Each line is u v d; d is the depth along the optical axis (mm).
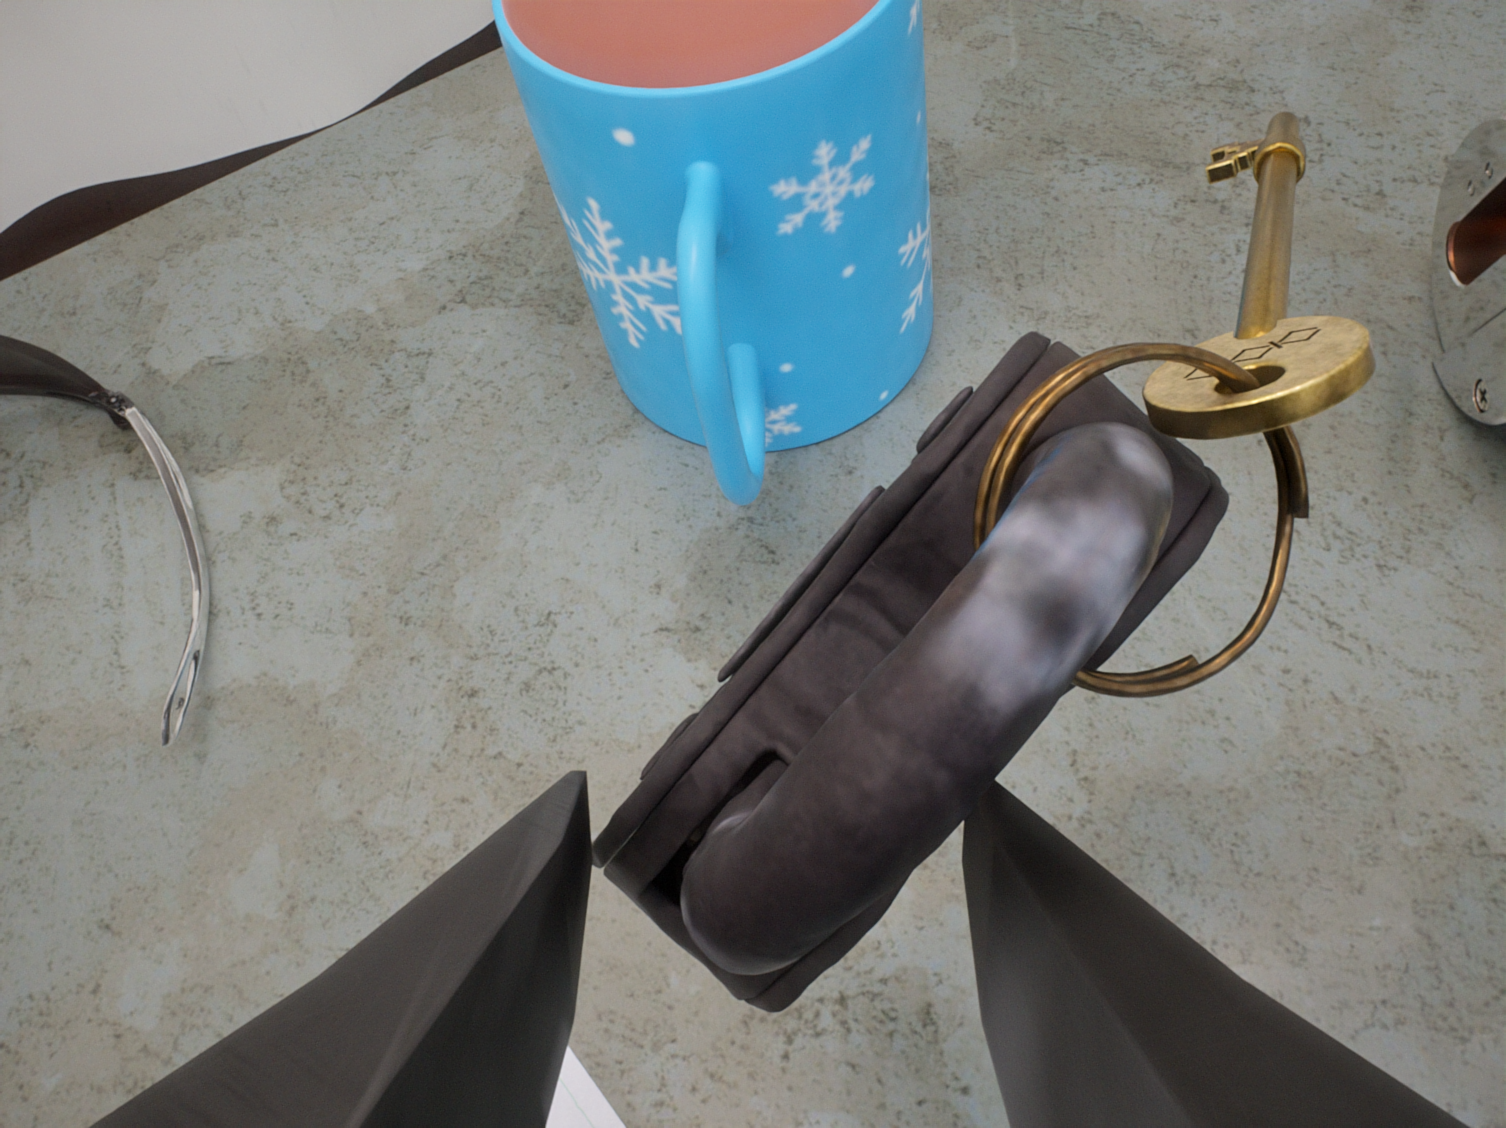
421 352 407
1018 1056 104
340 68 463
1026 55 444
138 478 394
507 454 380
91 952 313
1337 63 421
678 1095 277
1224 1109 74
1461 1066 260
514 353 401
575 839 116
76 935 316
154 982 307
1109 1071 85
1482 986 268
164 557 376
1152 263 386
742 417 337
